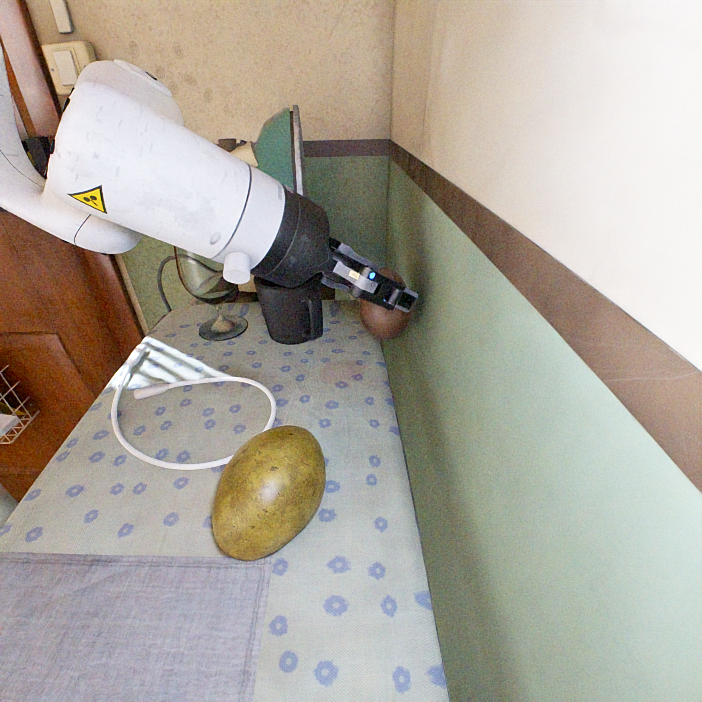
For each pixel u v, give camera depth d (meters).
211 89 0.552
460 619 0.295
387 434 0.349
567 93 0.136
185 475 0.310
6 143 0.281
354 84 0.557
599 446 0.127
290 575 0.243
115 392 0.403
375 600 0.230
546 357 0.160
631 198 0.109
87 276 0.706
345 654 0.206
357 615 0.223
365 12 0.506
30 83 0.520
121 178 0.198
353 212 0.669
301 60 0.536
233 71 0.540
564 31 0.134
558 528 0.153
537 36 0.153
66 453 0.333
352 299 0.598
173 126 0.214
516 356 0.188
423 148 0.373
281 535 0.228
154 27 0.503
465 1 0.233
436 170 0.328
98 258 0.683
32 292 0.733
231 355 0.455
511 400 0.196
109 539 0.263
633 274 0.110
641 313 0.107
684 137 0.089
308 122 0.584
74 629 0.214
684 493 0.093
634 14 0.101
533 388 0.172
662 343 0.099
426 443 0.408
